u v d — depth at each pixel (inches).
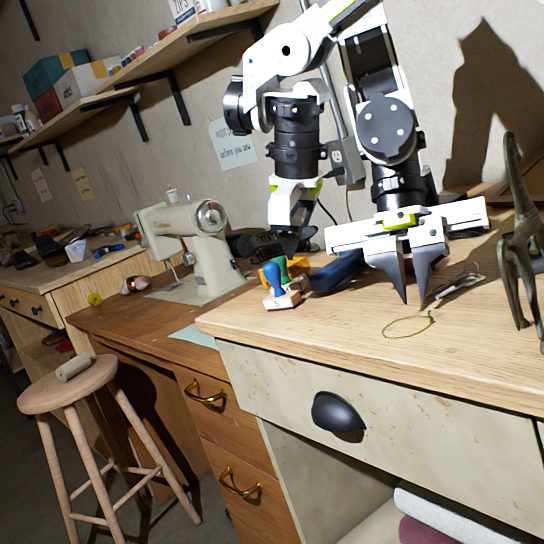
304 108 29.54
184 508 88.32
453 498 26.99
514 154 23.59
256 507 55.23
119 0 88.60
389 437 29.12
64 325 86.97
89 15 98.41
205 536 80.60
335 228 30.32
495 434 23.28
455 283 31.06
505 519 24.77
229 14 59.14
